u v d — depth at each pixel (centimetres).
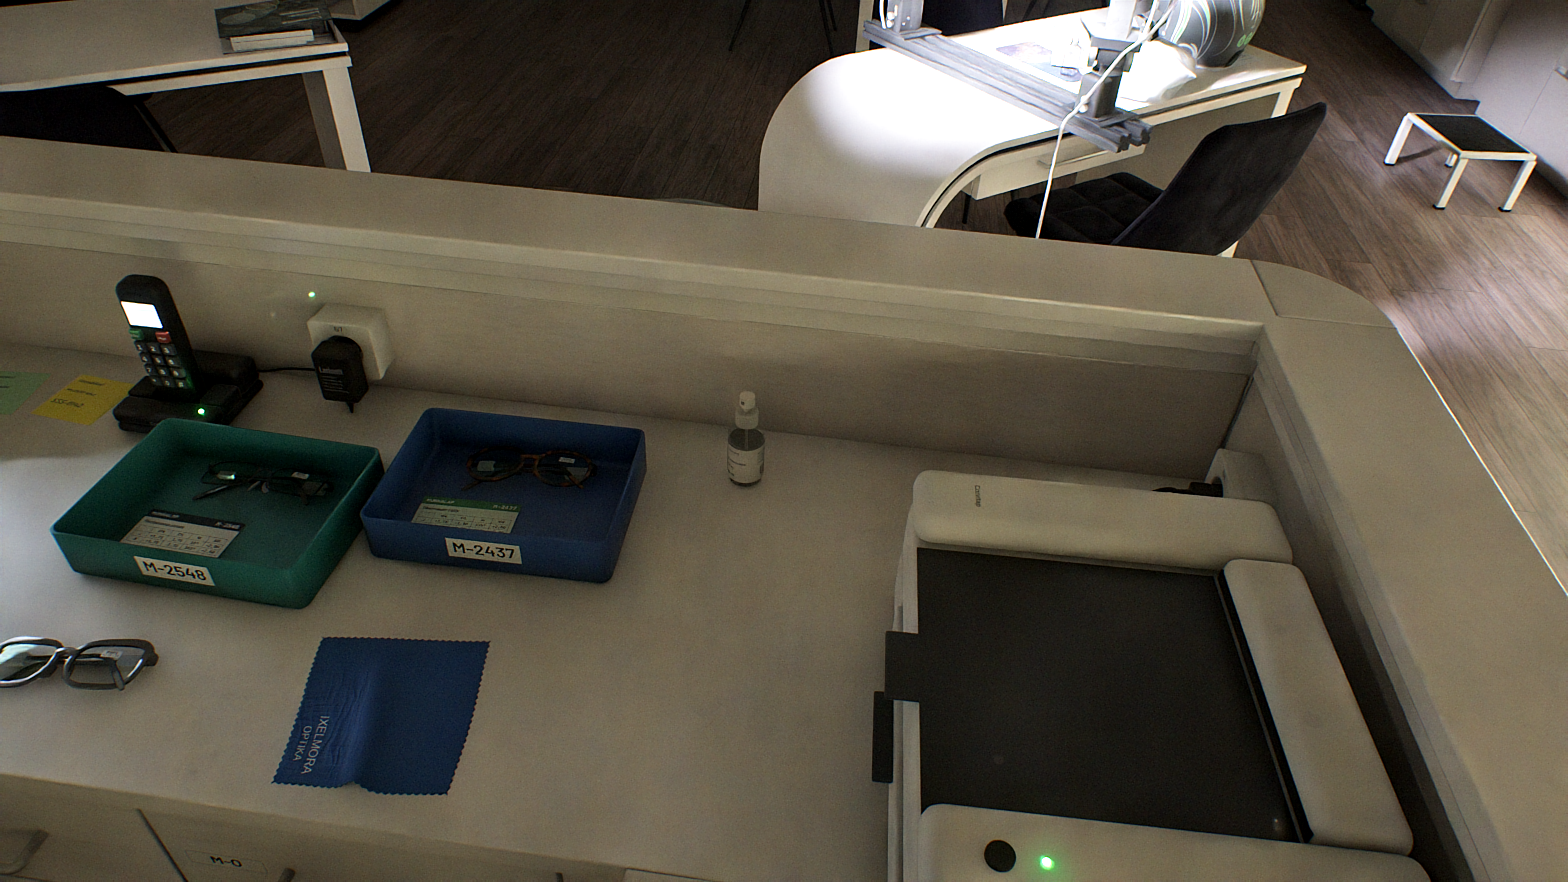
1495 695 62.5
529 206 107.8
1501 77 424.2
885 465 109.8
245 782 77.6
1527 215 372.1
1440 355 295.7
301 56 246.2
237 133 381.5
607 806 77.3
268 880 86.4
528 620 91.1
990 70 240.8
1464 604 68.3
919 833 60.3
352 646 87.9
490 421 105.8
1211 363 100.9
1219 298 98.7
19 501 100.1
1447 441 82.3
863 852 75.2
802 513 103.4
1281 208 368.2
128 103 201.5
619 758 80.5
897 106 234.3
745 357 108.0
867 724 84.0
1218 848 59.1
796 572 97.0
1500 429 268.7
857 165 231.9
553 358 111.5
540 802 77.3
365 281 108.4
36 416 110.4
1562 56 386.9
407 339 112.5
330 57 249.6
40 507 99.6
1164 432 106.9
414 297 108.8
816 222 107.6
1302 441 84.2
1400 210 371.0
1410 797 66.3
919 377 106.6
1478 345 300.8
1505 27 425.5
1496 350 299.1
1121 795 64.7
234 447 103.6
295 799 76.6
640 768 79.9
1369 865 58.7
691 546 99.1
